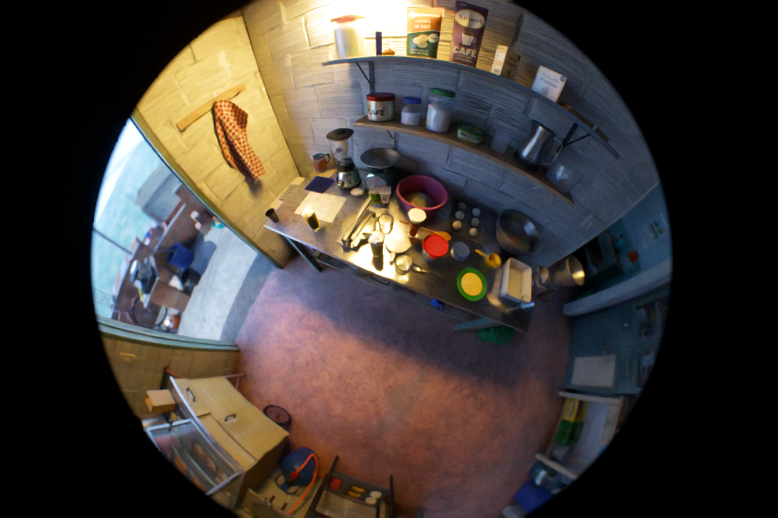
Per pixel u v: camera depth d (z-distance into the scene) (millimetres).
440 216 929
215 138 560
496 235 875
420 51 302
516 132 489
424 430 1037
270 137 928
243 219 1047
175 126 294
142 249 990
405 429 1051
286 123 908
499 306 699
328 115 793
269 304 1550
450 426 1035
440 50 328
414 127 583
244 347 1335
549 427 802
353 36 281
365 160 841
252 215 1115
